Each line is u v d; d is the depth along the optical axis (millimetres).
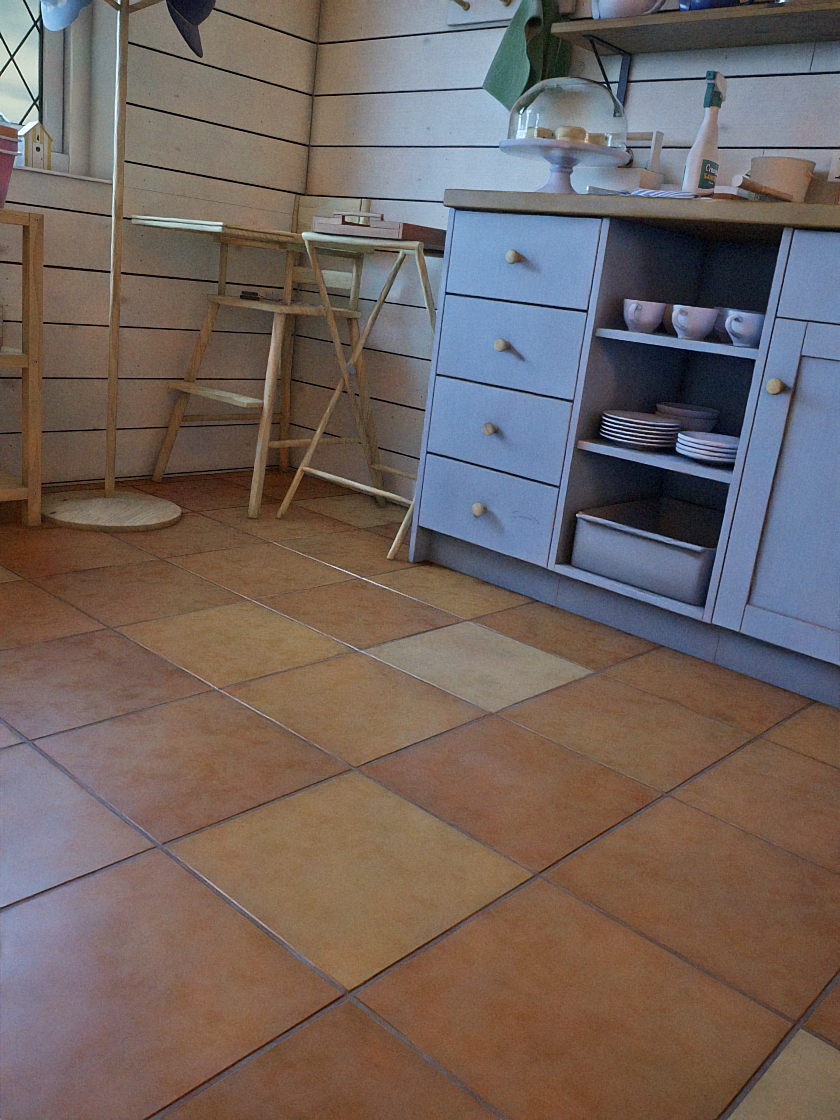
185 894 1112
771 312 1806
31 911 1054
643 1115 883
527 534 2244
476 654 1939
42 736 1424
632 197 1935
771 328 1810
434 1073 902
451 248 2284
